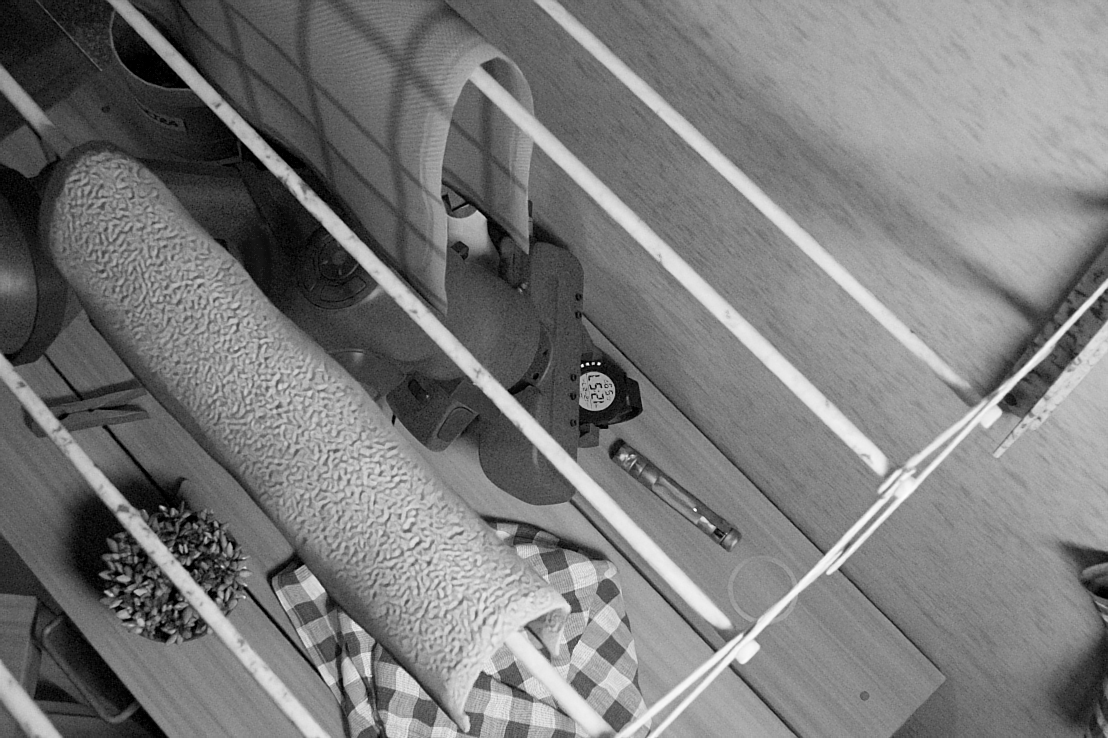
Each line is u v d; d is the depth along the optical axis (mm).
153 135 1430
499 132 839
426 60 722
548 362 1215
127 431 1341
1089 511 940
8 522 1309
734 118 965
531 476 1198
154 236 674
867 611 1300
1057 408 891
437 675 656
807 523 1329
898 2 760
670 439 1350
